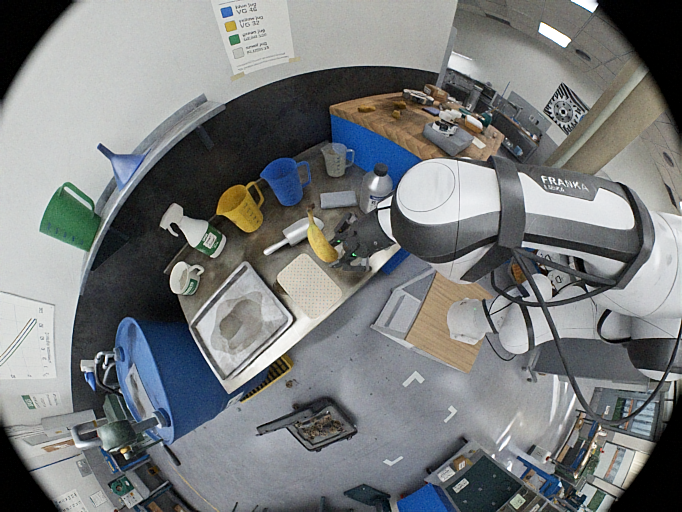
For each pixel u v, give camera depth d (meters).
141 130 0.142
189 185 0.396
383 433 0.948
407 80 0.544
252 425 0.990
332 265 0.392
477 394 0.955
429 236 0.104
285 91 0.361
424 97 0.498
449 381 1.061
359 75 0.427
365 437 0.946
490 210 0.072
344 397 1.100
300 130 0.548
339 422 0.968
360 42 0.264
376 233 0.271
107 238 0.189
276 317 0.468
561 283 0.611
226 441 0.878
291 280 0.503
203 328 0.458
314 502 0.554
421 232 0.108
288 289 0.495
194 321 0.443
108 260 0.231
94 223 0.104
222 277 0.519
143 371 0.268
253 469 0.750
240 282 0.506
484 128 0.505
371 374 1.156
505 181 0.060
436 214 0.096
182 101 0.178
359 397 1.094
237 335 0.452
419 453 0.801
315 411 0.730
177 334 0.477
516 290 0.277
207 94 0.214
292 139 0.563
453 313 0.518
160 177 0.288
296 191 0.540
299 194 0.568
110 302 0.276
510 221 0.060
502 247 0.068
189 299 0.496
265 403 1.083
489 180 0.072
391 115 0.453
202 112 0.176
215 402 0.453
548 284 0.189
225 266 0.531
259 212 0.545
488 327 0.338
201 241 0.441
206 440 0.839
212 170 0.428
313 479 0.739
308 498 0.588
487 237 0.077
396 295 1.206
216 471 0.636
